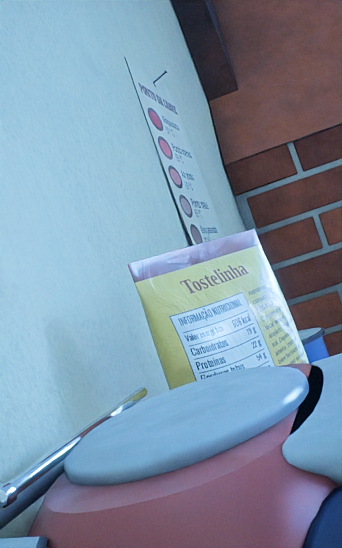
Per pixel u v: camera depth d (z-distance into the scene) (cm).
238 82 120.7
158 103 81.6
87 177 50.5
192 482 18.4
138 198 61.3
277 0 126.5
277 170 111.5
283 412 22.4
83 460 22.6
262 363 43.0
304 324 112.5
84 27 62.4
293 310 112.8
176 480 19.1
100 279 46.5
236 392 24.7
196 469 19.6
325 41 117.1
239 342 42.3
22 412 31.7
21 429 31.1
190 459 20.4
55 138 46.8
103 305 45.6
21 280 35.9
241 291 44.2
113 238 51.6
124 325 48.0
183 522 17.1
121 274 50.8
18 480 21.3
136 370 47.4
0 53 42.2
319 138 109.4
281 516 17.0
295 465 18.6
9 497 20.2
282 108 114.1
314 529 17.2
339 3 120.0
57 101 49.4
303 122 111.1
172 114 87.4
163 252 63.3
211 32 120.2
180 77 103.8
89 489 21.2
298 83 115.2
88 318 42.6
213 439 20.6
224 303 42.9
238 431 21.0
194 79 116.8
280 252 112.5
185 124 94.6
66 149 48.2
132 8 86.8
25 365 33.4
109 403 41.4
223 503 17.3
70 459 23.8
